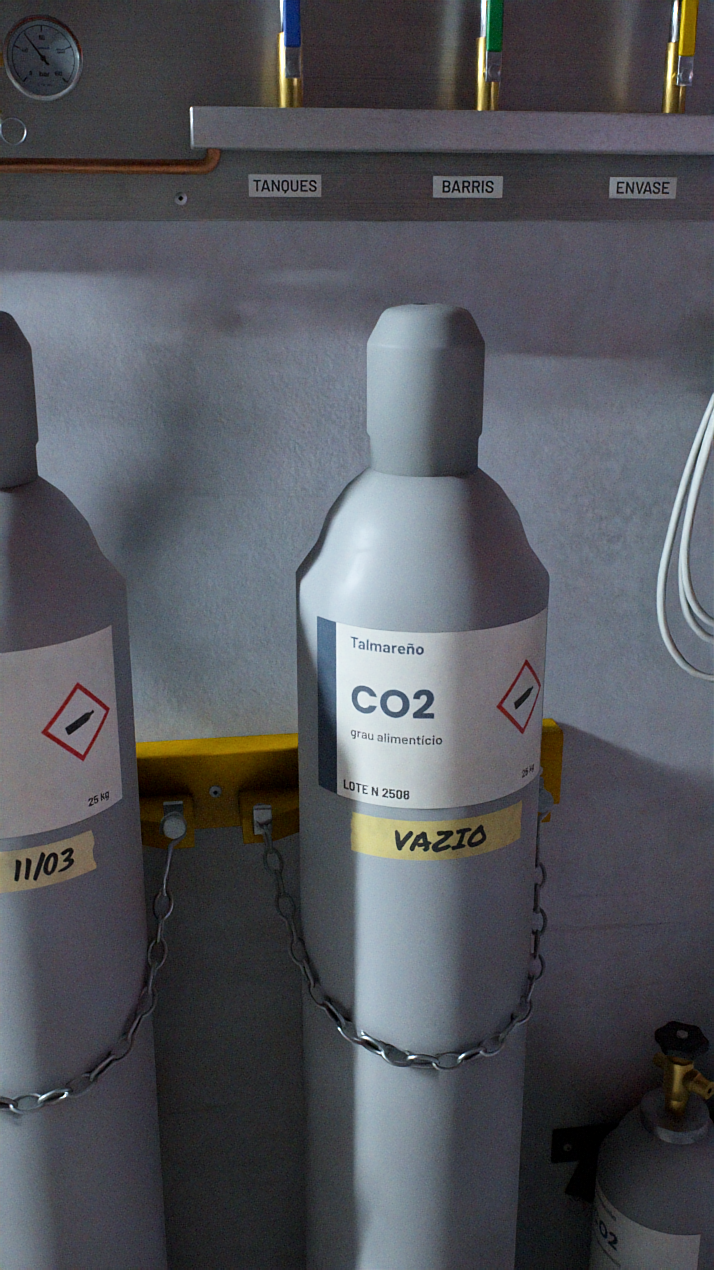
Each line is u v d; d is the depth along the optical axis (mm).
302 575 1076
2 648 952
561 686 1388
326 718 1065
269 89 1138
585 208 1216
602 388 1288
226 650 1314
